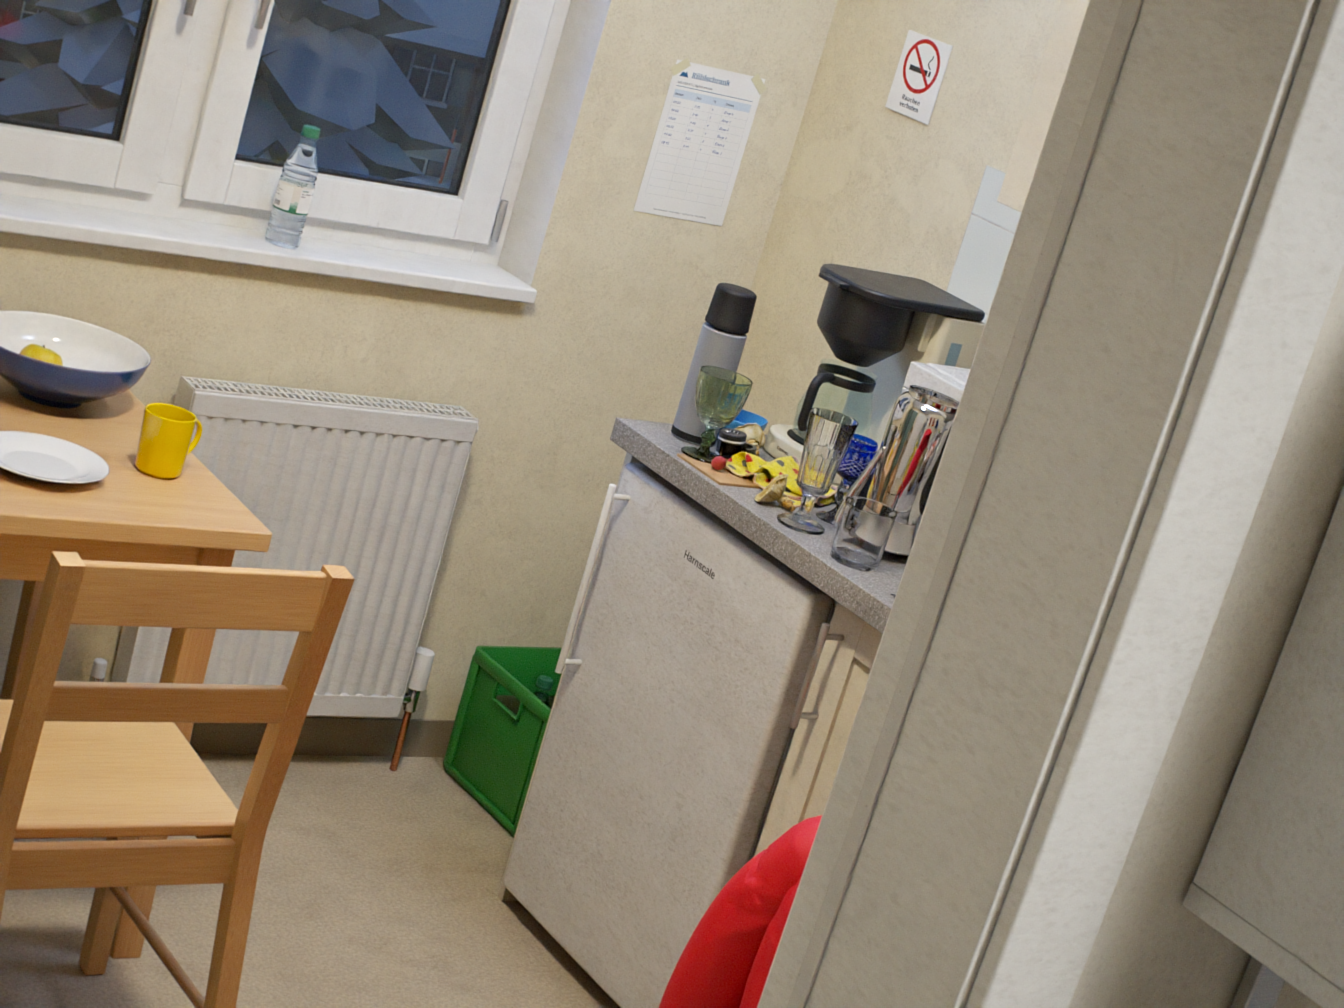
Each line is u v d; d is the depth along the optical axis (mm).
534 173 4414
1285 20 1149
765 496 3659
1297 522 1288
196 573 2862
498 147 4371
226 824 3128
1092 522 1235
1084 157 1253
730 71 4447
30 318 3793
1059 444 1259
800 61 4527
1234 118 1173
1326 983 1271
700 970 2861
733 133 4507
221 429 4047
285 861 4084
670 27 4339
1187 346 1190
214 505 3457
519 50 4314
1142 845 1326
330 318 4194
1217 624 1284
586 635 3988
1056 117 1276
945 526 1326
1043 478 1267
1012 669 1276
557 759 4034
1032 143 3593
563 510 4642
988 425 1299
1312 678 1296
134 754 3240
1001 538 1290
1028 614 1269
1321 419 1265
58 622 2773
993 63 4156
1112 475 1226
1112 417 1229
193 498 3459
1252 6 1167
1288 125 1152
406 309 4272
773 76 4507
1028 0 4093
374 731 4596
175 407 3534
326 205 4225
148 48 3924
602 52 4281
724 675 3677
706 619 3724
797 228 4572
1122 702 1244
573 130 4318
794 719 3498
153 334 4017
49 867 2963
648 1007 3778
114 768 3180
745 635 3642
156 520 3324
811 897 1397
